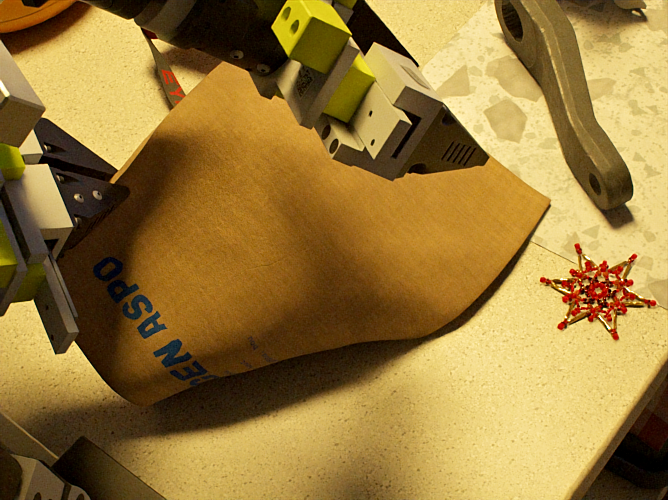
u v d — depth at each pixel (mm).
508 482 695
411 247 745
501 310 767
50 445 749
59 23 991
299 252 718
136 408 758
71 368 782
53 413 763
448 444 715
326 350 766
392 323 743
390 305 738
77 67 955
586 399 721
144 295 724
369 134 504
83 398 767
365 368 754
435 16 936
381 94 506
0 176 614
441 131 519
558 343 747
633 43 892
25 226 616
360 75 511
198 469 727
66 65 959
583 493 706
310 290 720
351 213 729
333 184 726
